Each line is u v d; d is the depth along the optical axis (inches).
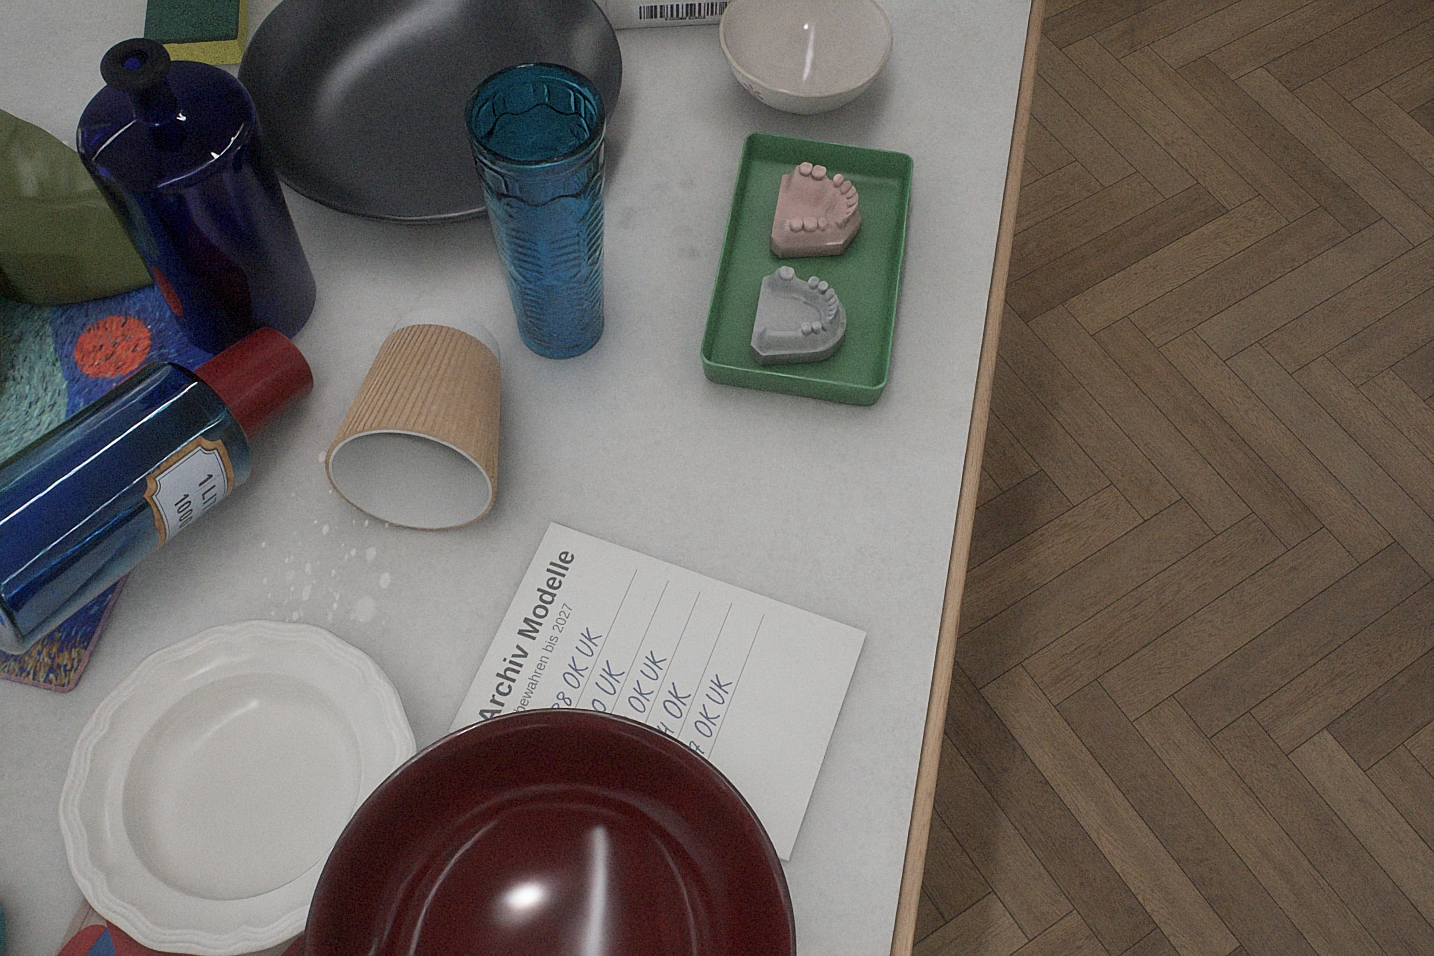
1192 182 84.69
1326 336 79.04
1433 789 65.61
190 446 30.67
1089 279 80.63
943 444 35.09
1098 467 74.18
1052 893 62.71
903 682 31.82
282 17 39.47
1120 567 71.19
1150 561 71.41
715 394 35.66
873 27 40.08
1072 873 63.19
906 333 36.81
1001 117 40.89
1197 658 68.74
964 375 36.18
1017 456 74.39
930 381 36.05
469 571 32.94
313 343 36.13
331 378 35.59
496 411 32.81
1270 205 83.94
